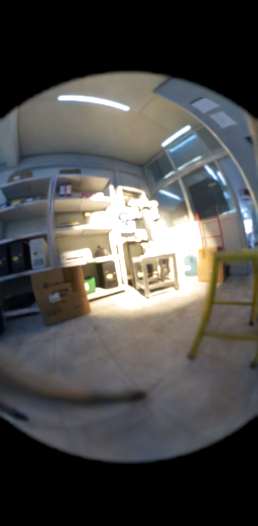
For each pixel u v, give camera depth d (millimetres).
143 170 2385
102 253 1549
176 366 335
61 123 508
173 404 156
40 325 764
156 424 87
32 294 1151
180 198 3224
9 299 840
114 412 151
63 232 1299
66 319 898
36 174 1114
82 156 1528
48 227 1048
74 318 934
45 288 801
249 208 2459
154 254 1295
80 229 1370
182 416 93
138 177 2249
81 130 851
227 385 130
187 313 752
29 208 995
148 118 726
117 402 103
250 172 206
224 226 1297
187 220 1967
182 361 353
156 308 957
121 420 116
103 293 1416
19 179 739
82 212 1502
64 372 326
